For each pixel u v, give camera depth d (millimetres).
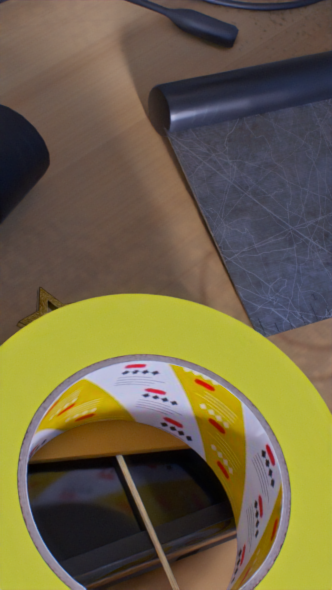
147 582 421
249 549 396
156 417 419
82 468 419
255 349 393
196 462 432
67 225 486
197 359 387
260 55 557
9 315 460
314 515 372
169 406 410
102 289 475
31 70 521
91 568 401
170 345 387
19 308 462
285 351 482
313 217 511
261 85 520
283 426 383
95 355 379
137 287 480
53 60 526
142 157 512
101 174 503
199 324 393
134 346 384
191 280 487
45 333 379
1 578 342
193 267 491
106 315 386
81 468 419
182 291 484
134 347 384
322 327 491
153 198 503
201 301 484
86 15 544
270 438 380
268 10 570
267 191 510
